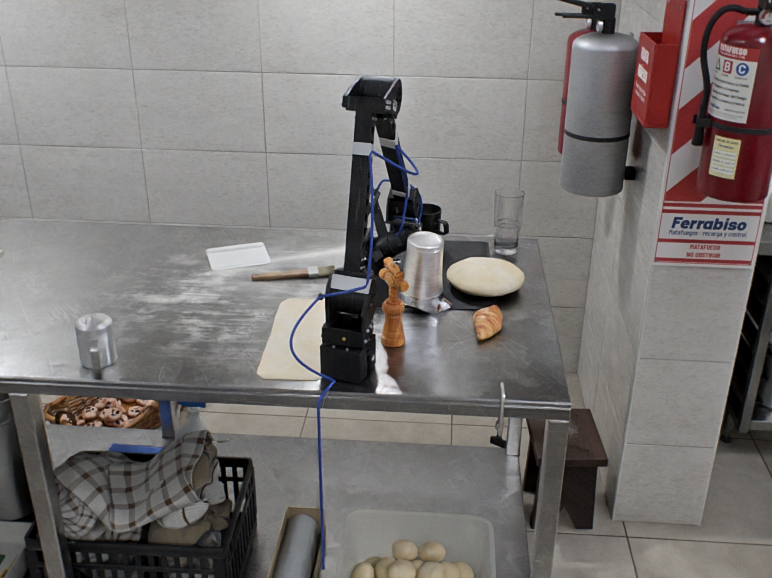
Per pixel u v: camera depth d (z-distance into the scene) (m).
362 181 1.604
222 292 1.999
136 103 2.999
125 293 1.989
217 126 3.012
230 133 3.020
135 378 1.661
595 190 2.387
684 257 2.197
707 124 1.922
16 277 2.060
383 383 1.654
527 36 2.806
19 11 2.891
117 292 1.993
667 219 2.157
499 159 2.990
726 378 2.343
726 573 2.389
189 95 2.972
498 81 2.875
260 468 2.502
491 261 2.049
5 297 1.965
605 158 2.348
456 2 2.777
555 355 1.755
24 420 1.705
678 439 2.438
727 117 1.872
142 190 3.137
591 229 3.075
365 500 2.381
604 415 2.750
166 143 3.053
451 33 2.819
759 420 2.762
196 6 2.842
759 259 2.658
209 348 1.767
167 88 2.967
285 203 3.118
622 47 2.228
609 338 2.717
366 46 2.857
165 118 3.014
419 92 2.910
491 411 1.617
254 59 2.903
